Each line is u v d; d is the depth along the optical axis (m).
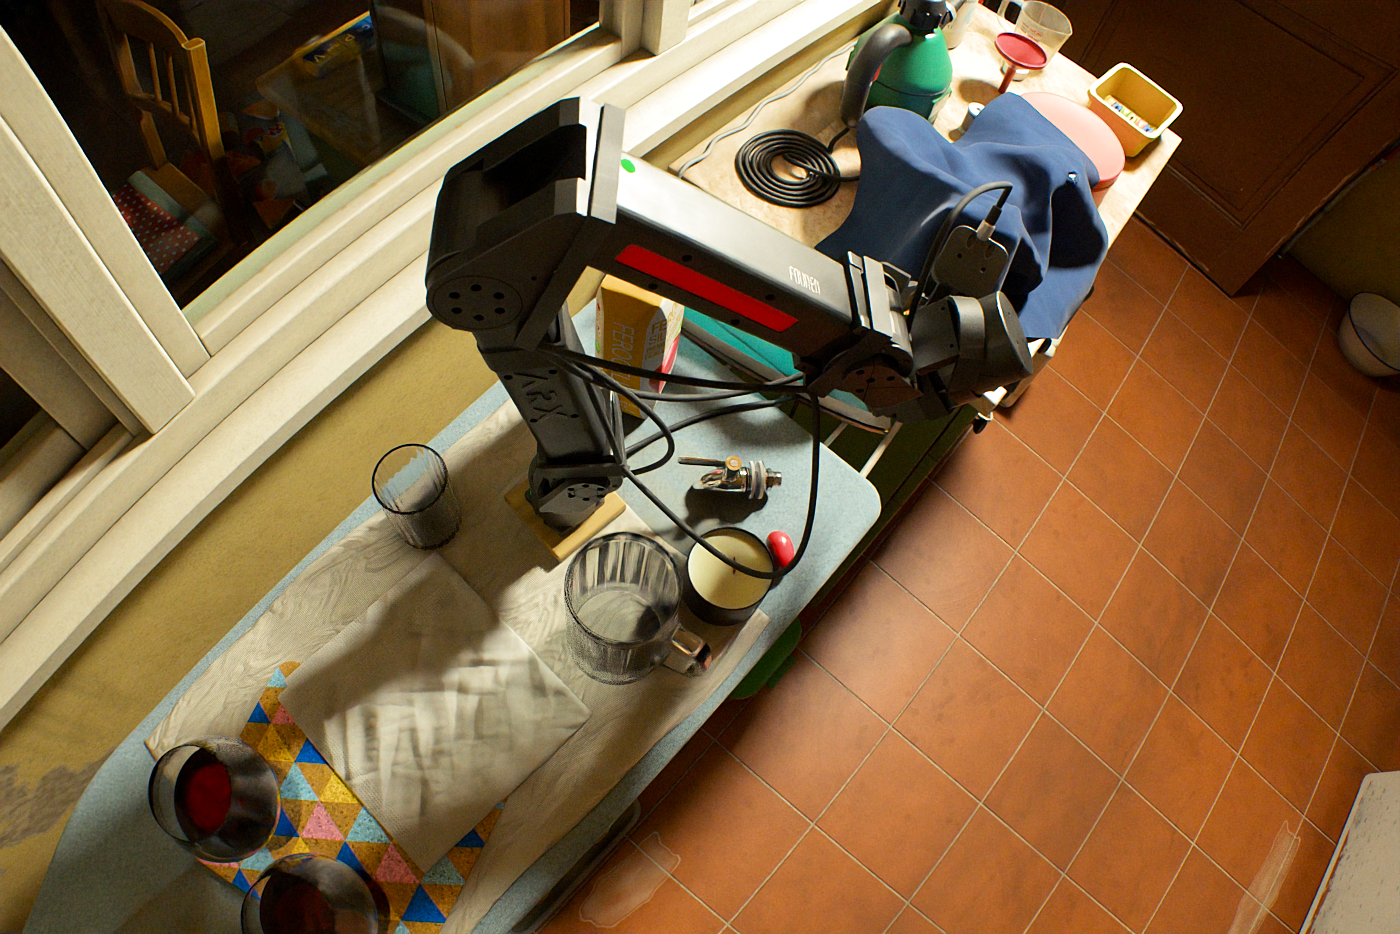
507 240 0.393
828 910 1.471
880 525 1.219
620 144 0.405
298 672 0.718
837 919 1.464
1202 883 1.497
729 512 0.809
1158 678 1.677
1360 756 1.617
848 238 0.917
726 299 0.471
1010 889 1.493
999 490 1.828
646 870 1.486
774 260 0.467
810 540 0.803
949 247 0.585
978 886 1.495
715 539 0.749
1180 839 1.535
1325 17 1.468
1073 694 1.654
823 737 1.599
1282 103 1.645
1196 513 1.842
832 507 0.818
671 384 0.860
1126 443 1.903
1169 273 2.145
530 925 1.421
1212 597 1.758
